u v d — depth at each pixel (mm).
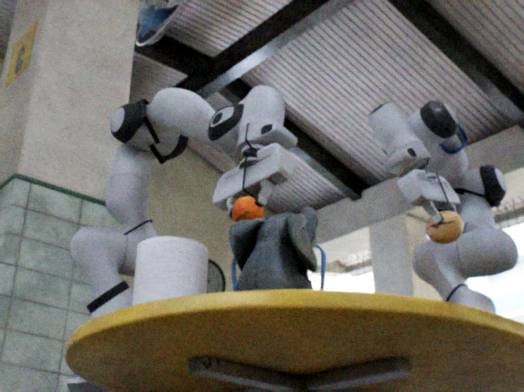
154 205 6642
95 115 2858
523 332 1167
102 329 1213
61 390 2340
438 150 1993
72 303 2481
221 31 5881
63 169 2675
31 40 2956
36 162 2619
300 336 1172
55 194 2605
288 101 6321
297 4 5146
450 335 1135
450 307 1098
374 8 5381
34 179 2575
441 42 5187
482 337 1140
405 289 5921
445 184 1779
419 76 5711
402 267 6020
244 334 1175
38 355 2340
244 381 1357
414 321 1088
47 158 2652
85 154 2759
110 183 1985
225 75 5654
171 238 1491
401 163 1702
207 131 1832
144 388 1571
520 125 5517
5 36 6047
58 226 2563
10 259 2409
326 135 6486
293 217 1301
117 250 1875
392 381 1422
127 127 1930
